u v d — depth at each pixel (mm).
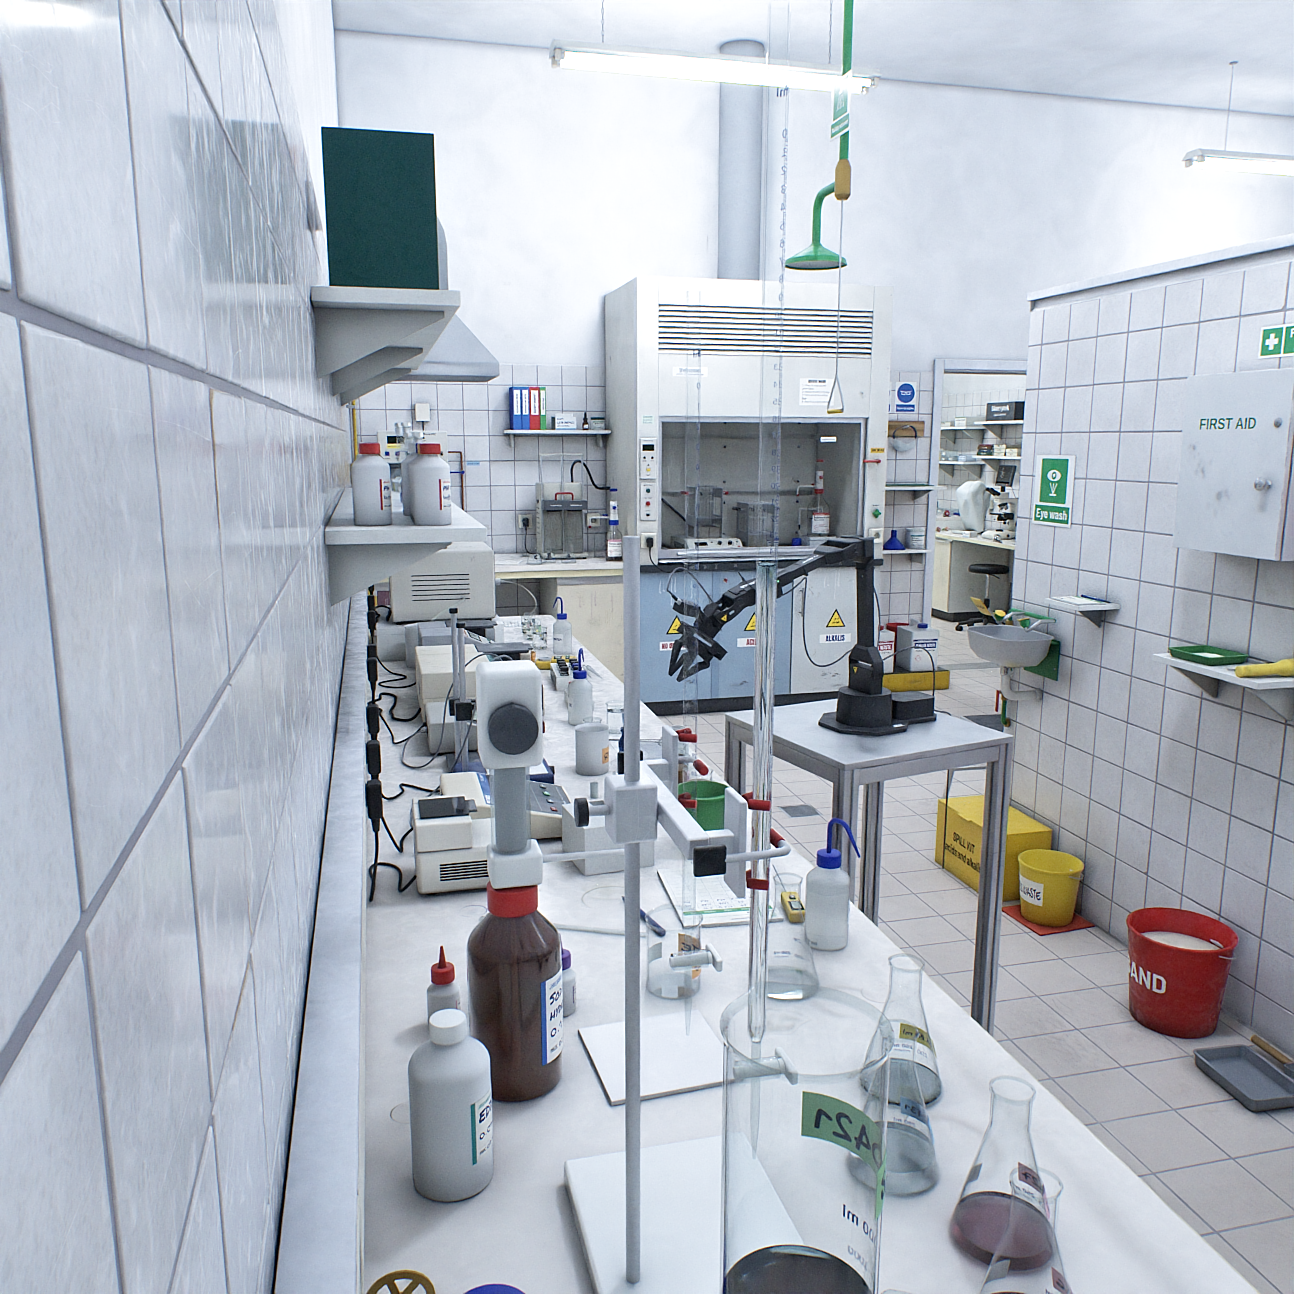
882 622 7435
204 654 478
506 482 6624
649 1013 1321
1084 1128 1101
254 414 736
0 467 225
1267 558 2661
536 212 6385
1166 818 3263
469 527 1726
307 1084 789
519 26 5895
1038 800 3899
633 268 6585
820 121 6702
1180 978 2886
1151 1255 930
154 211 409
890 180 6882
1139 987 2981
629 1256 865
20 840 226
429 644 3017
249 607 652
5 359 231
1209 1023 2925
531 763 1097
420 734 2574
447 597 3487
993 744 2452
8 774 221
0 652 220
